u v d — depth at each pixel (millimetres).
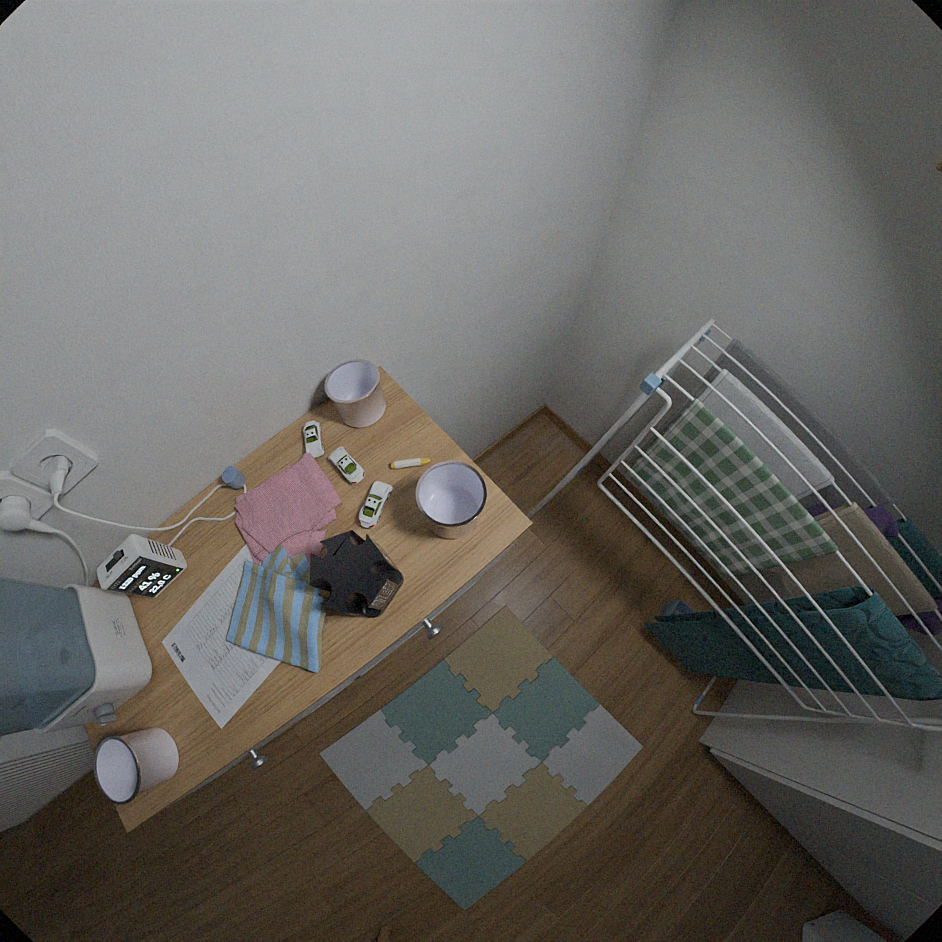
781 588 898
